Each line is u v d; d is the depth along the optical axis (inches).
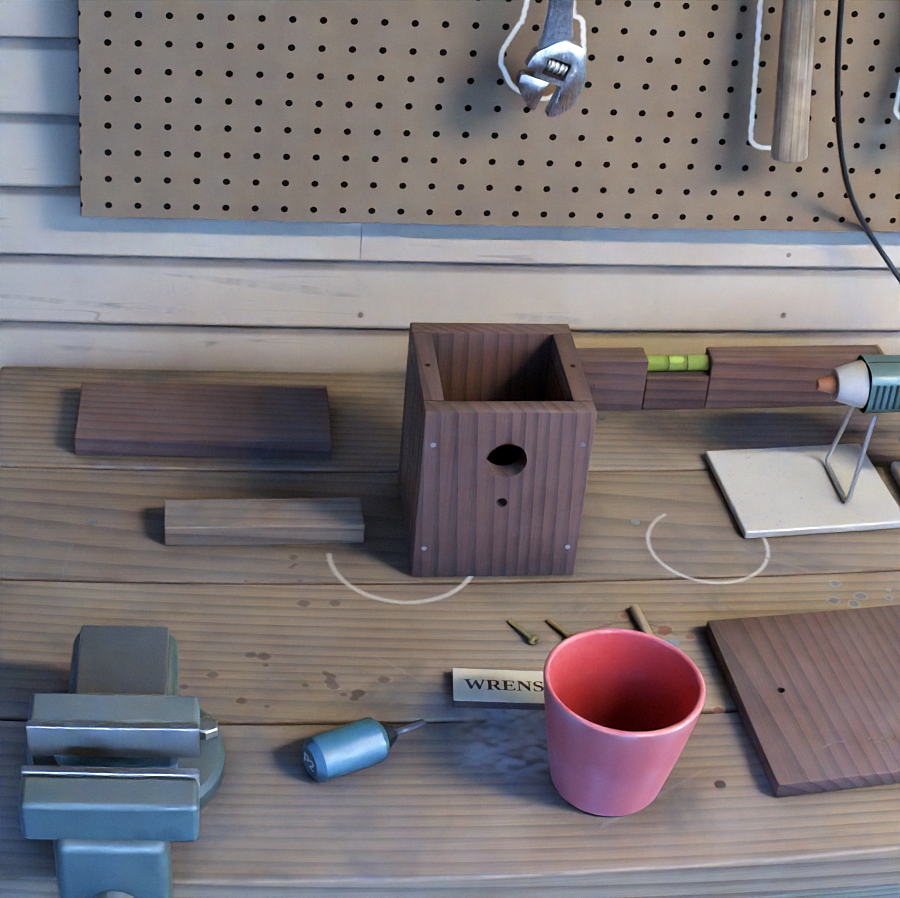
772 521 55.81
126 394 58.44
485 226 60.97
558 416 50.12
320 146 57.40
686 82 58.09
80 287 59.99
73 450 56.37
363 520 53.38
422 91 56.99
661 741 41.75
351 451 57.97
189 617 49.41
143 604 49.71
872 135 59.95
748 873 42.66
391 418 60.01
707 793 44.68
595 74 57.52
